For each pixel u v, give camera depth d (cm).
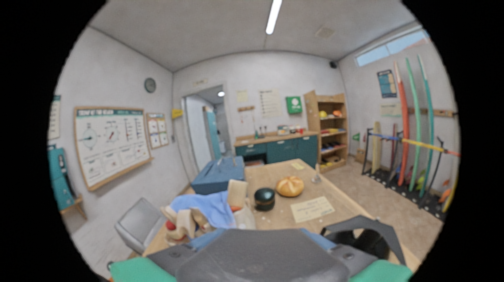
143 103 99.6
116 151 51.2
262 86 191.1
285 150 171.6
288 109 194.5
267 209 26.8
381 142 110.8
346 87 189.1
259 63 180.4
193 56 143.4
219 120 541.0
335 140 219.7
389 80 57.1
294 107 190.0
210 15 58.6
